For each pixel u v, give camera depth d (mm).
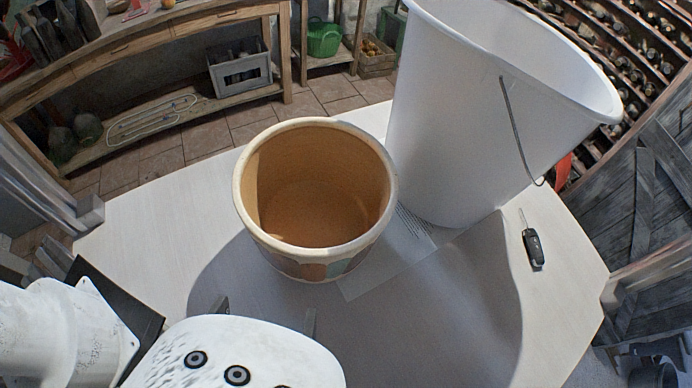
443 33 168
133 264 293
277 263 251
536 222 395
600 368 921
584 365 949
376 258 341
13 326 85
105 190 1302
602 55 874
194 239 327
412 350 278
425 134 265
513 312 307
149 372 51
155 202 349
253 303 293
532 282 334
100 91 1409
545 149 196
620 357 900
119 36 852
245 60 1470
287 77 1642
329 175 365
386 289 319
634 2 552
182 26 1038
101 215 309
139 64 1470
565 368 254
